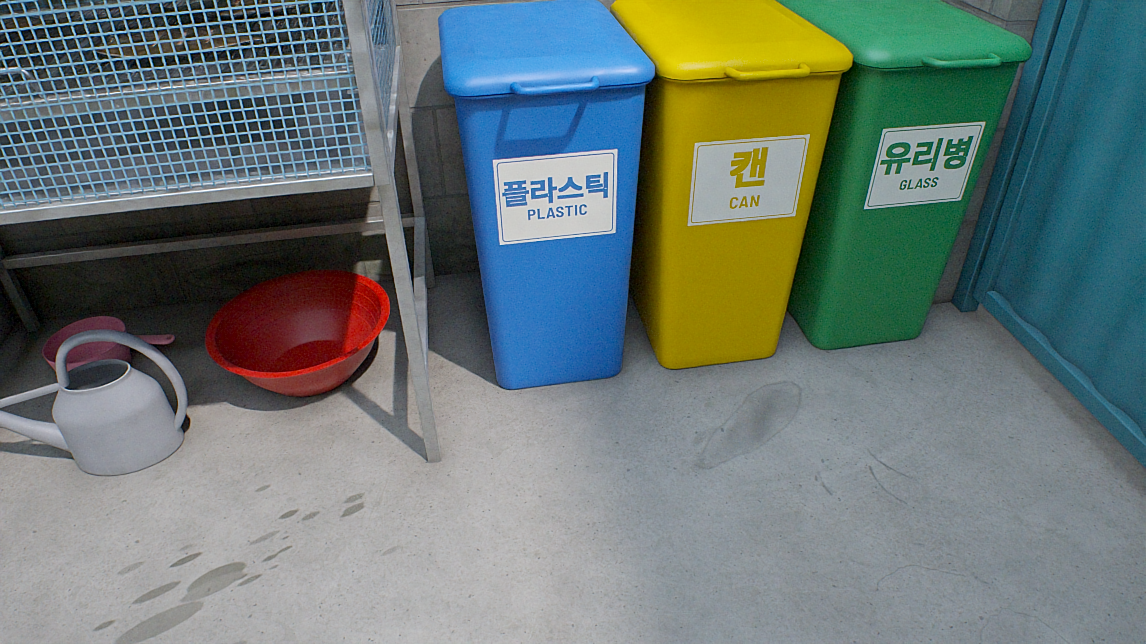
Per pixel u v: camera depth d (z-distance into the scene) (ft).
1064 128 4.214
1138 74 3.669
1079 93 4.070
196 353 5.024
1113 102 3.826
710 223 4.161
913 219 4.383
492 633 3.348
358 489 4.044
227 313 4.731
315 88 2.951
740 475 4.080
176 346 5.090
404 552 3.710
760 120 3.829
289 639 3.328
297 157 3.397
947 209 4.382
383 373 4.827
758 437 4.309
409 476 4.116
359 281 4.992
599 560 3.657
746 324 4.663
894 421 4.387
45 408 4.591
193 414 4.537
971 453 4.164
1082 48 4.000
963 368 4.758
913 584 3.497
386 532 3.810
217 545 3.748
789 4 4.496
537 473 4.121
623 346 4.696
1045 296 4.514
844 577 3.542
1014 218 4.655
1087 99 3.996
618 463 4.170
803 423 4.392
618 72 3.529
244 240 5.146
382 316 4.650
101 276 5.277
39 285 5.231
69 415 3.899
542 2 4.434
